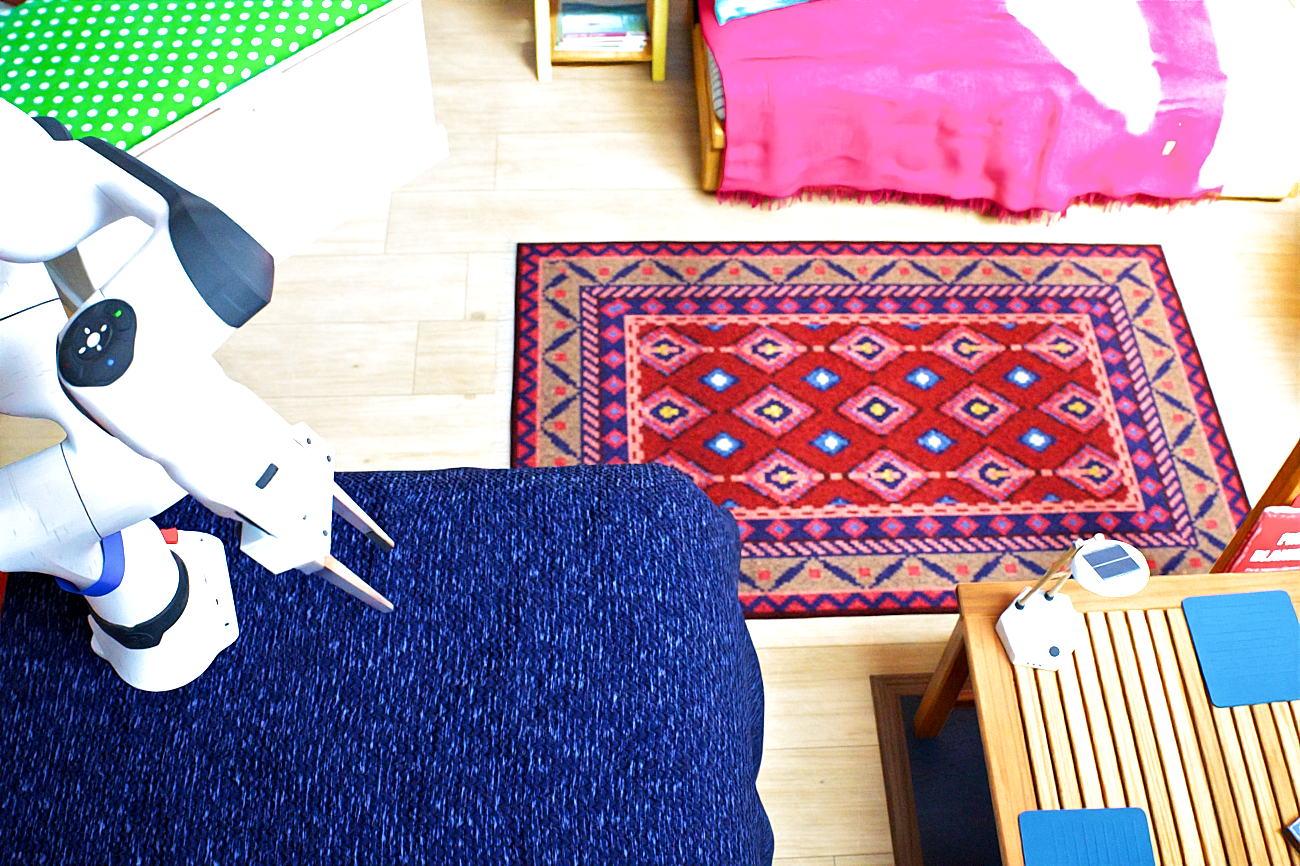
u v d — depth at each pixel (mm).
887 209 3035
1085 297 2902
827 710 2326
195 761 1563
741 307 2839
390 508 1782
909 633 2419
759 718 1939
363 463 2579
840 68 2728
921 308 2860
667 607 1718
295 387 2676
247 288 989
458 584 1720
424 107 2941
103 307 905
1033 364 2786
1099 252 2978
